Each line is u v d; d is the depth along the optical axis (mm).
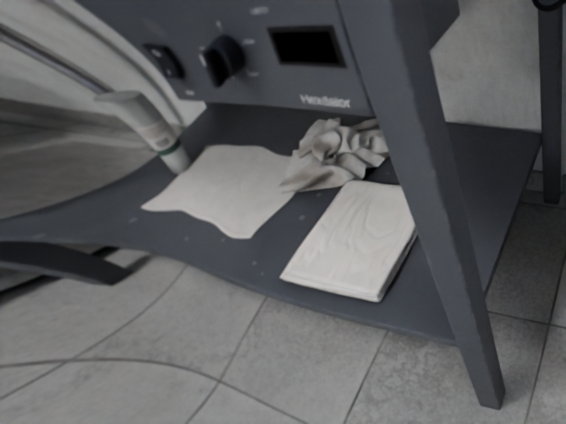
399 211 850
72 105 1506
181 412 790
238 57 329
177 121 1426
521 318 937
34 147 1451
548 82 903
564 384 835
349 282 738
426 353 889
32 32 1264
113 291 1006
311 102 357
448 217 420
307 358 883
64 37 1246
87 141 1483
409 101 325
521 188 900
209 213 883
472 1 874
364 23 286
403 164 377
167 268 1048
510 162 958
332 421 789
